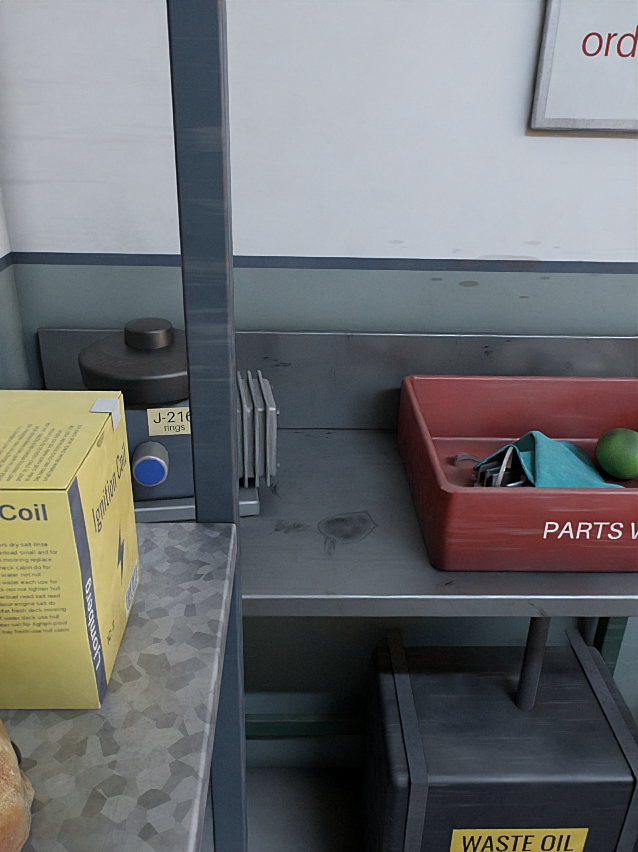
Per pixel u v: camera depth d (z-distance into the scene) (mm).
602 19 943
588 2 935
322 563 854
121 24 946
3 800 285
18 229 1053
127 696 381
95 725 364
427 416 1118
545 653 1268
